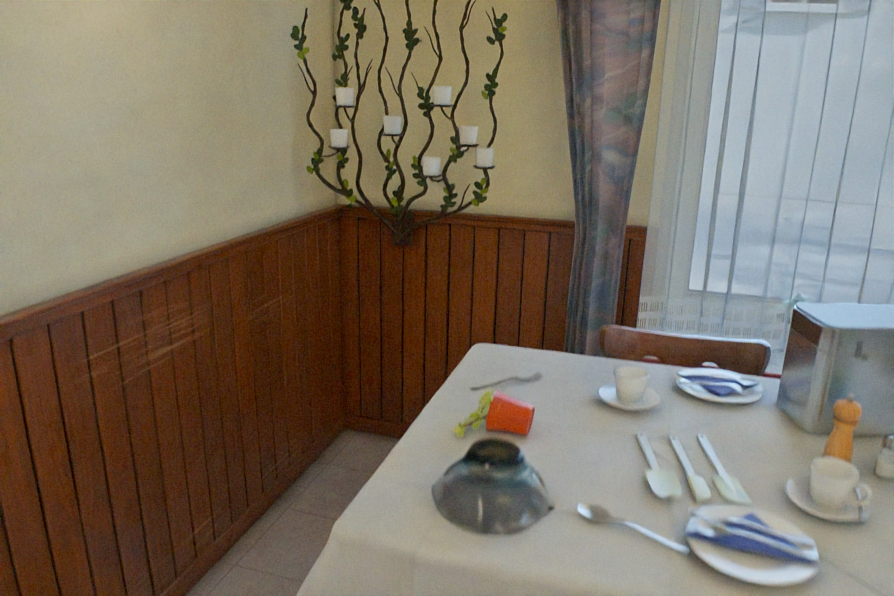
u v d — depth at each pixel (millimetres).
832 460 1186
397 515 1137
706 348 1871
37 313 1357
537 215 2515
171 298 1793
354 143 2407
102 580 1637
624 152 2186
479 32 2394
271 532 2281
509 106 2435
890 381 1392
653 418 1506
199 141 1861
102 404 1589
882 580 986
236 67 1984
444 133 2531
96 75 1484
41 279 1404
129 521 1716
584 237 2301
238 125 2028
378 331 2821
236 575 2067
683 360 1896
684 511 1162
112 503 1652
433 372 2799
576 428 1453
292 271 2420
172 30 1703
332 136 2328
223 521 2140
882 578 990
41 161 1371
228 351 2077
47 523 1458
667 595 961
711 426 1470
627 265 2460
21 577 1398
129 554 1726
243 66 2017
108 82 1520
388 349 2831
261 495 2355
